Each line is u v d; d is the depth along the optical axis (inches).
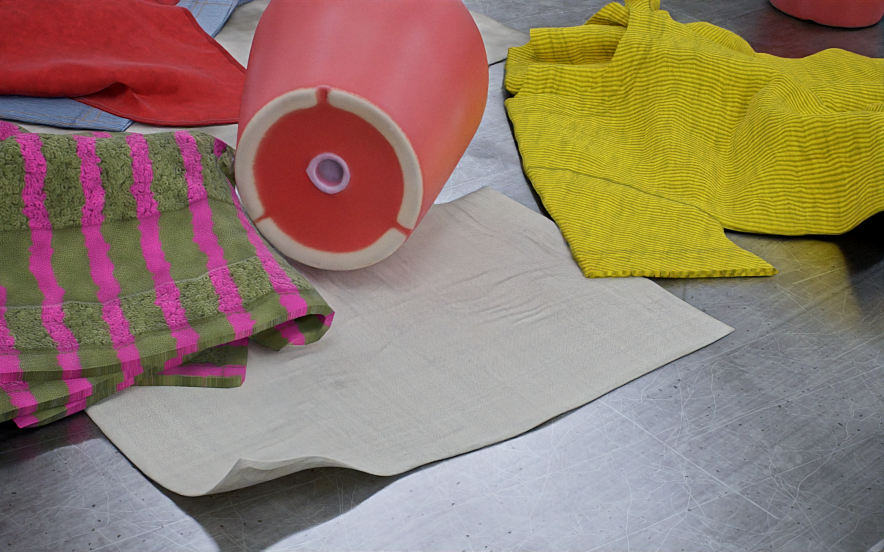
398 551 19.07
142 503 19.34
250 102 23.51
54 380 20.55
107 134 26.39
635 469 21.14
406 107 23.06
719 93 30.63
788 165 28.44
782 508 20.73
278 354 22.62
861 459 21.96
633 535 19.86
